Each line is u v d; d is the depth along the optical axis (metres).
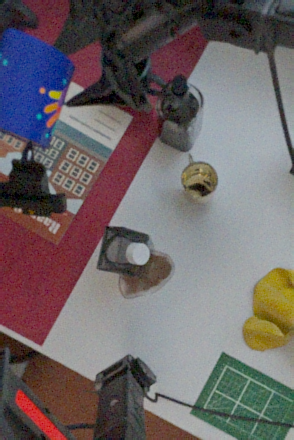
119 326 0.767
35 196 0.368
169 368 0.765
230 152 0.780
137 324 0.768
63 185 0.772
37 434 0.275
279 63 0.786
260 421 0.755
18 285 0.768
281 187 0.778
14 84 0.428
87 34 0.496
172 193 0.777
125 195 0.776
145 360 0.765
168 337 0.767
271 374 0.766
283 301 0.718
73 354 0.765
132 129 0.780
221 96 0.784
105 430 0.474
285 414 0.760
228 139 0.781
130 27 0.442
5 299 0.767
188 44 0.786
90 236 0.772
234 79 0.785
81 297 0.769
